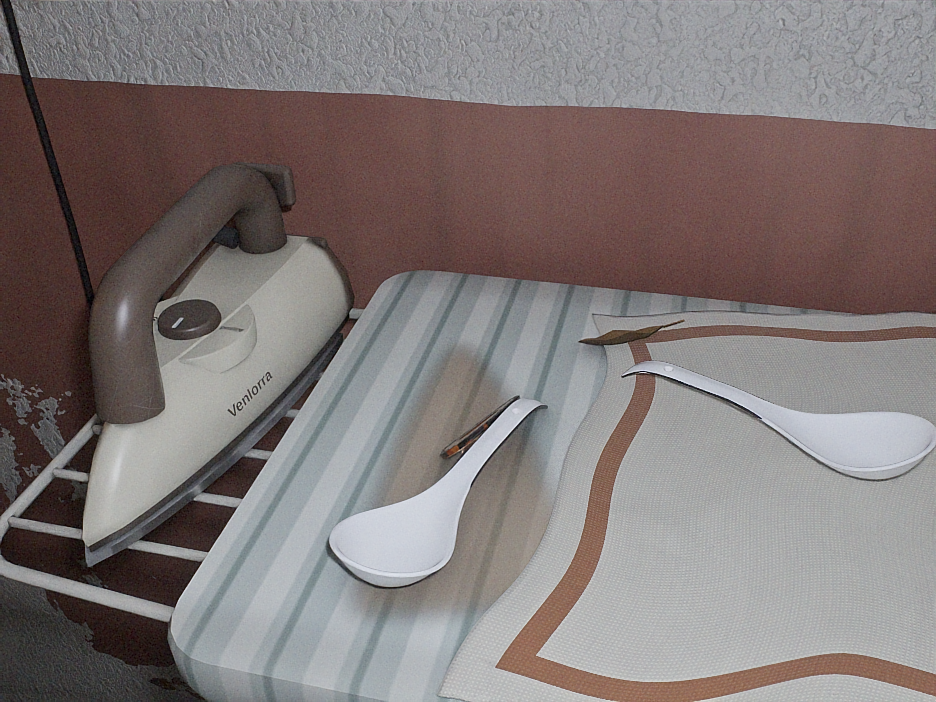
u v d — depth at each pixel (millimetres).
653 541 449
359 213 702
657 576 431
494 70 612
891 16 535
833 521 457
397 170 673
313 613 421
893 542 445
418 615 419
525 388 557
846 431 495
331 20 621
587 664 393
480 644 402
